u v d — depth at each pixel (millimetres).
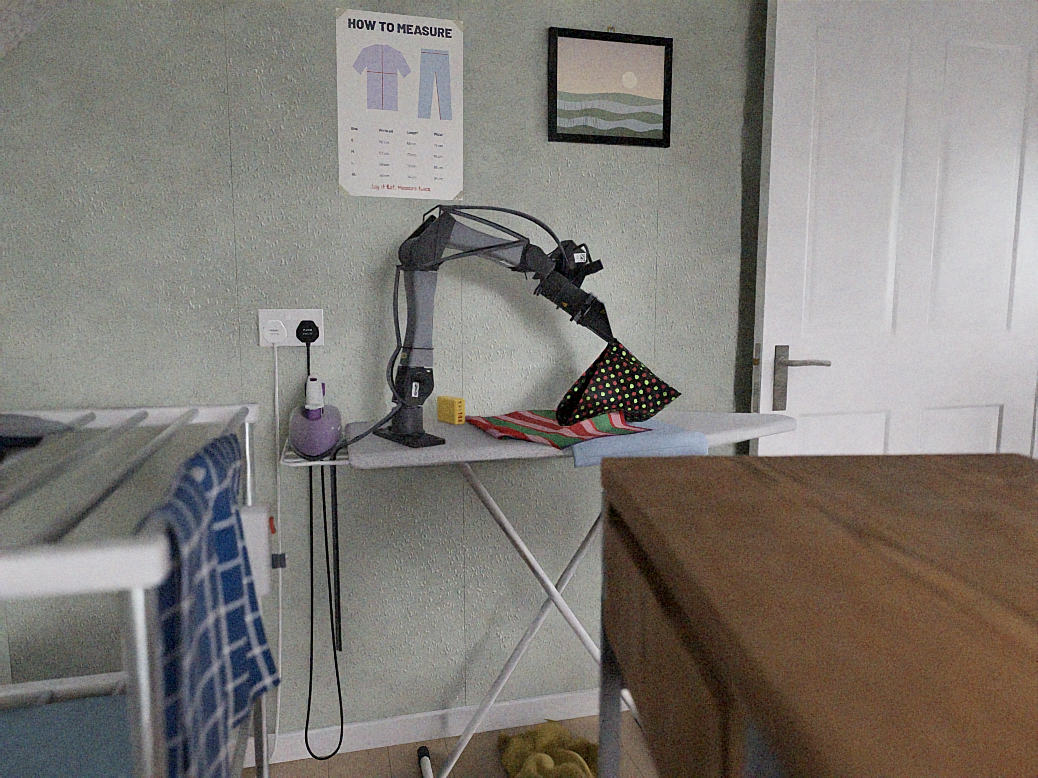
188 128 1607
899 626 401
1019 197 2059
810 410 1943
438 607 1887
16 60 1512
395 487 1820
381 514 1820
